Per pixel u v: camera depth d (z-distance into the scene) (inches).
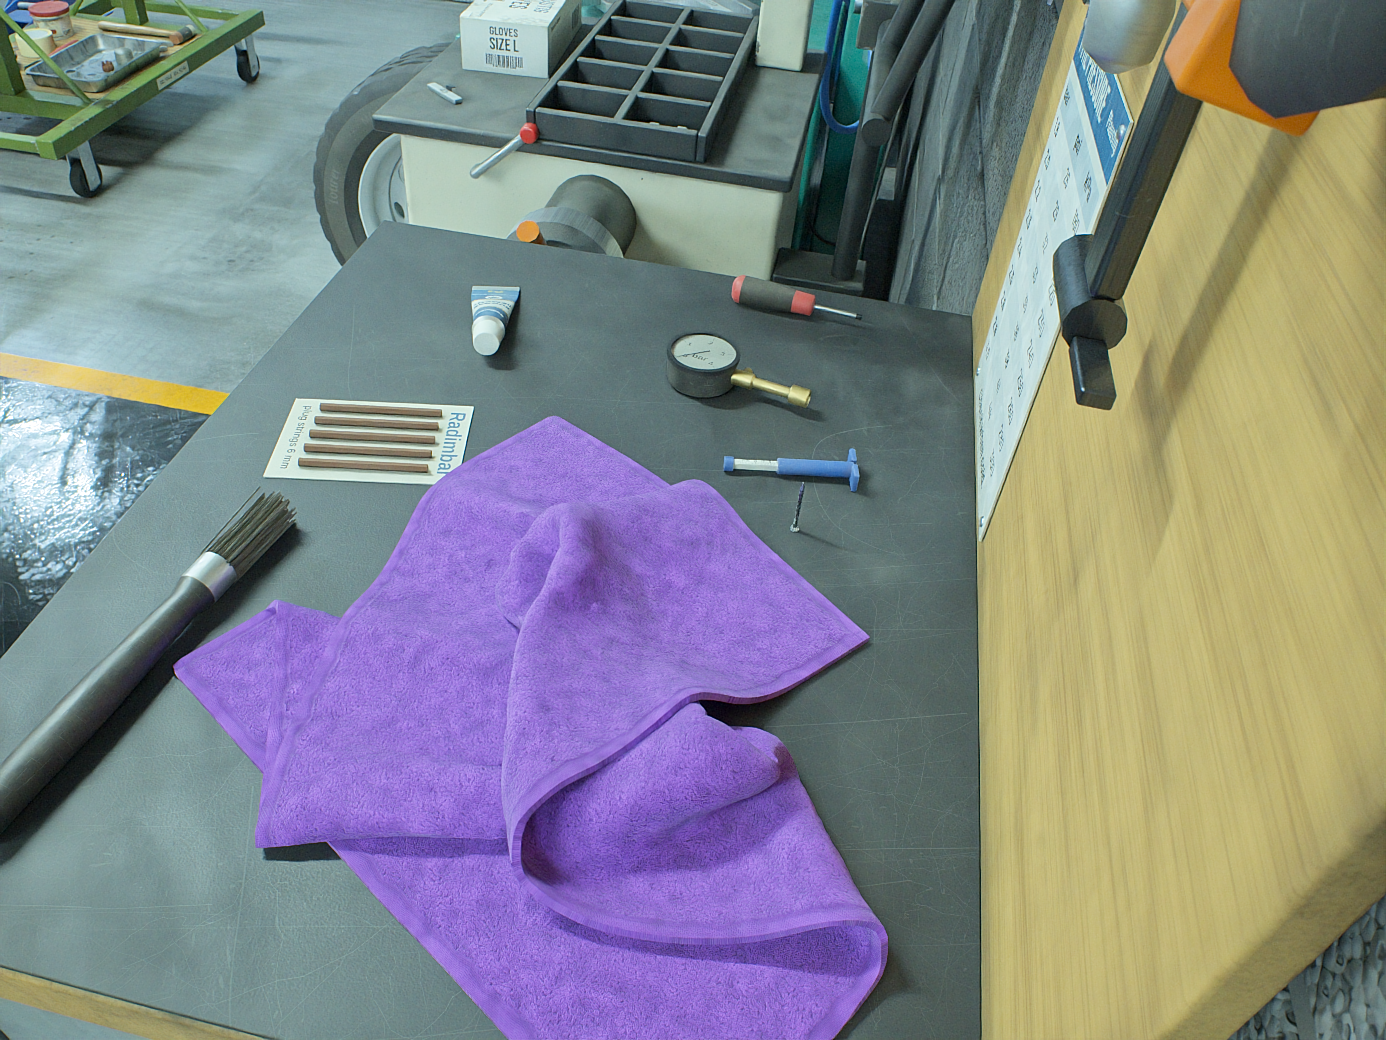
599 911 18.38
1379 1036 8.65
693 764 19.15
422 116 51.45
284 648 22.05
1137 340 16.46
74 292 95.85
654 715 20.14
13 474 77.46
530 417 29.29
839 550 26.30
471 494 25.72
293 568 24.46
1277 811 9.53
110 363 88.31
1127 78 19.94
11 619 67.46
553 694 20.46
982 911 19.34
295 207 110.51
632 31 60.48
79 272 98.40
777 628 24.02
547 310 33.38
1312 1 6.56
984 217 43.28
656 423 29.52
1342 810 8.49
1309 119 8.07
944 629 24.60
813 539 26.52
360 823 19.00
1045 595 19.21
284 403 28.94
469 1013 17.40
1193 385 13.69
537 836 19.07
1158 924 11.62
